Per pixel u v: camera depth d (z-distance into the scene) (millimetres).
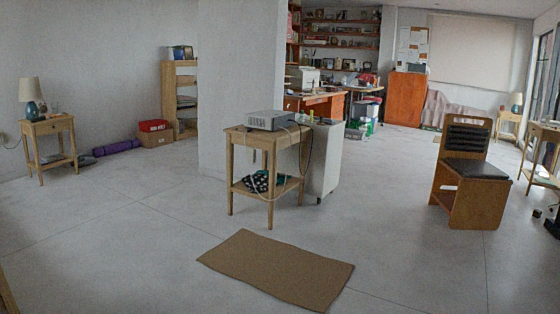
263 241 1890
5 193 2233
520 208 2415
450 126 2255
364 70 6408
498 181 1911
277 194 2052
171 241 1841
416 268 1659
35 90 2344
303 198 2538
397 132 5286
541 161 3819
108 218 2039
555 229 1916
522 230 2035
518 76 4878
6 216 1884
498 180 1910
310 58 7106
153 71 3833
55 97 2796
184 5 3993
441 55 5546
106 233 1855
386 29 5822
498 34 4861
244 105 2519
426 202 2529
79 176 2730
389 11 5691
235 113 2585
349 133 4608
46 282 1338
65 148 3011
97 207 2177
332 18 6498
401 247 1871
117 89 3438
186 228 2000
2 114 2342
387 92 5892
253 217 2196
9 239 1628
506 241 1897
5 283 1033
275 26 2204
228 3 2359
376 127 5186
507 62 4906
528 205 2476
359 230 2070
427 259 1740
